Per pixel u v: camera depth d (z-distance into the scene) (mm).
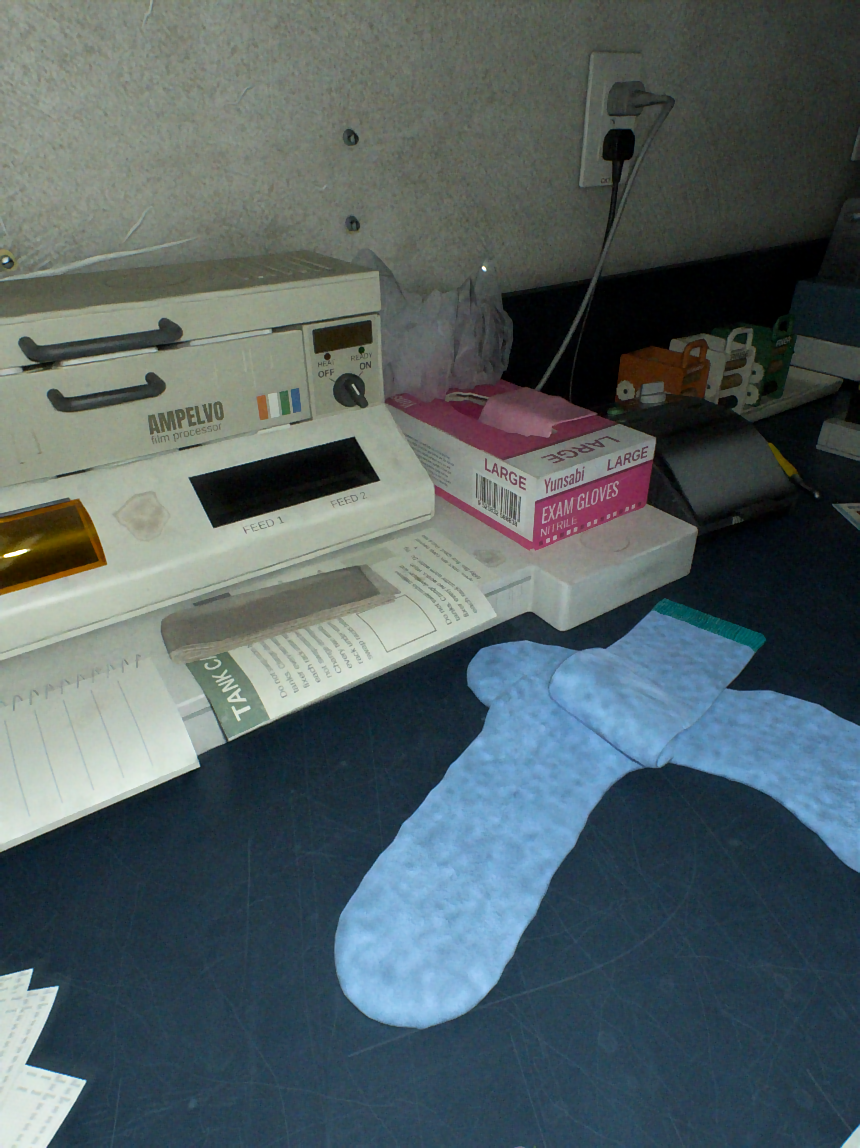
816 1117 280
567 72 722
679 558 579
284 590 486
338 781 418
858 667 499
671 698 447
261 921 347
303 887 362
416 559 534
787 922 345
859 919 346
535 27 684
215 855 378
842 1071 293
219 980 325
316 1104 285
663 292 902
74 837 389
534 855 368
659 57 775
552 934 340
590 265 843
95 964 332
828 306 981
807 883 362
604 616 552
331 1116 281
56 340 444
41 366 546
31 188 524
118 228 563
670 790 411
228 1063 297
